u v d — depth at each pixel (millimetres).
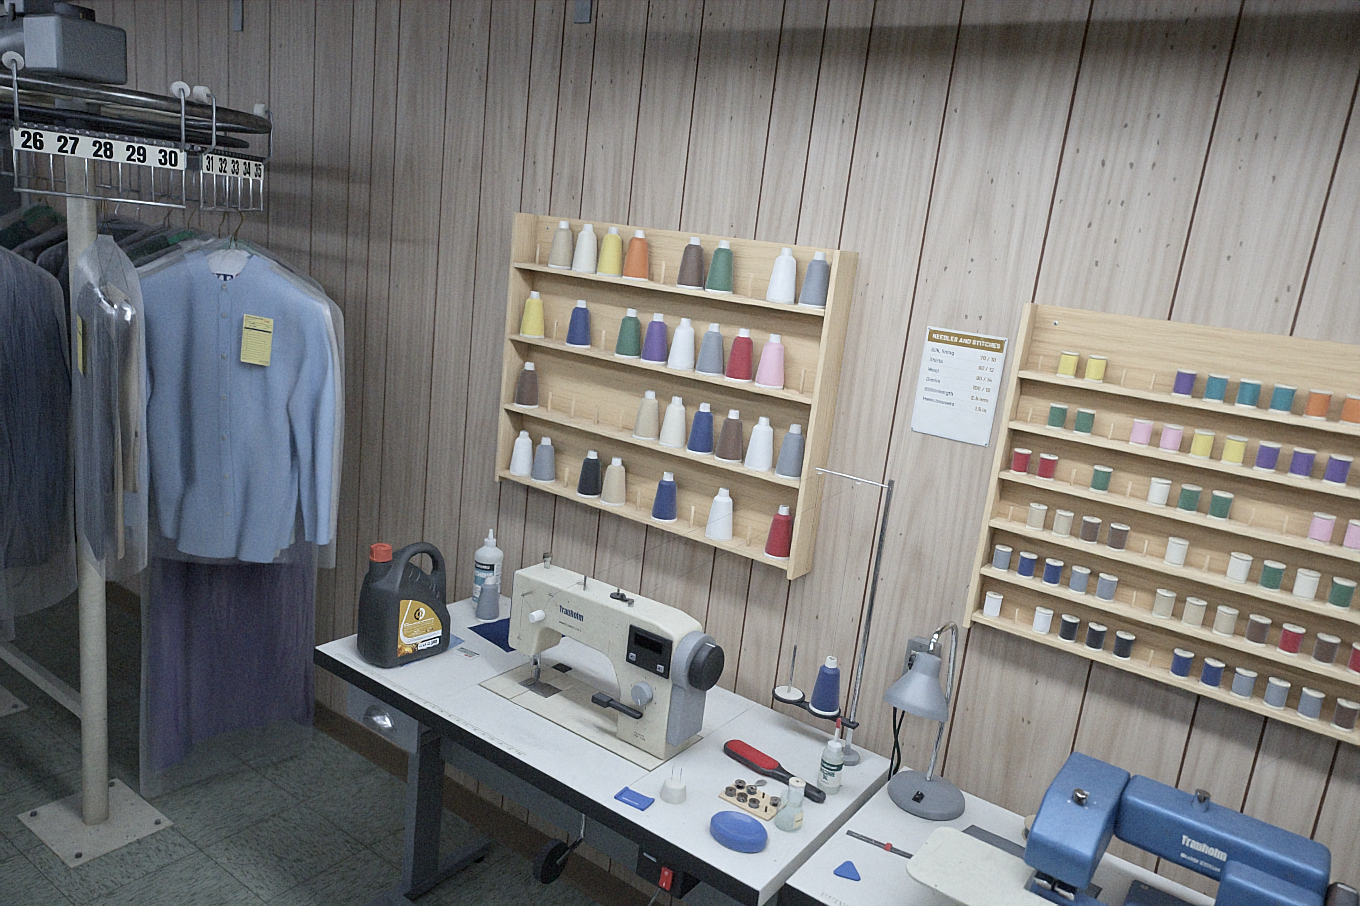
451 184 2612
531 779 1843
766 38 2020
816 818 1777
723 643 2270
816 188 1995
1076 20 1677
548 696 2110
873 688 2056
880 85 1891
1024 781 1891
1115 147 1665
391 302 2814
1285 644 1566
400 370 2827
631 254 2197
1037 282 1766
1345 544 1508
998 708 1903
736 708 2154
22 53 2278
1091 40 1667
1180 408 1644
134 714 3251
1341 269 1505
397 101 2695
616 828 1729
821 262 1940
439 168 2631
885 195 1911
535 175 2435
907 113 1866
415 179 2692
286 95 2979
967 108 1800
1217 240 1594
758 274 2084
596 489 2368
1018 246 1776
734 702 2181
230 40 3111
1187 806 1519
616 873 2562
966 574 1908
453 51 2547
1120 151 1661
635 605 1947
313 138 2932
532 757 1867
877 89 1895
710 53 2102
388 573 2125
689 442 2165
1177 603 1683
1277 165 1536
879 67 1888
